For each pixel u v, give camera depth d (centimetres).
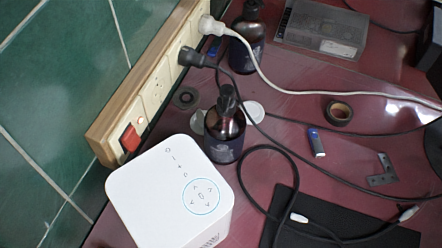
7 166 36.7
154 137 71.7
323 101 77.1
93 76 46.4
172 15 61.8
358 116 75.2
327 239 60.8
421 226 63.0
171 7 61.5
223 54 83.0
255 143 71.3
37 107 38.3
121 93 52.9
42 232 47.4
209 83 79.1
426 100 77.7
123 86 53.6
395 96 77.4
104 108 51.5
